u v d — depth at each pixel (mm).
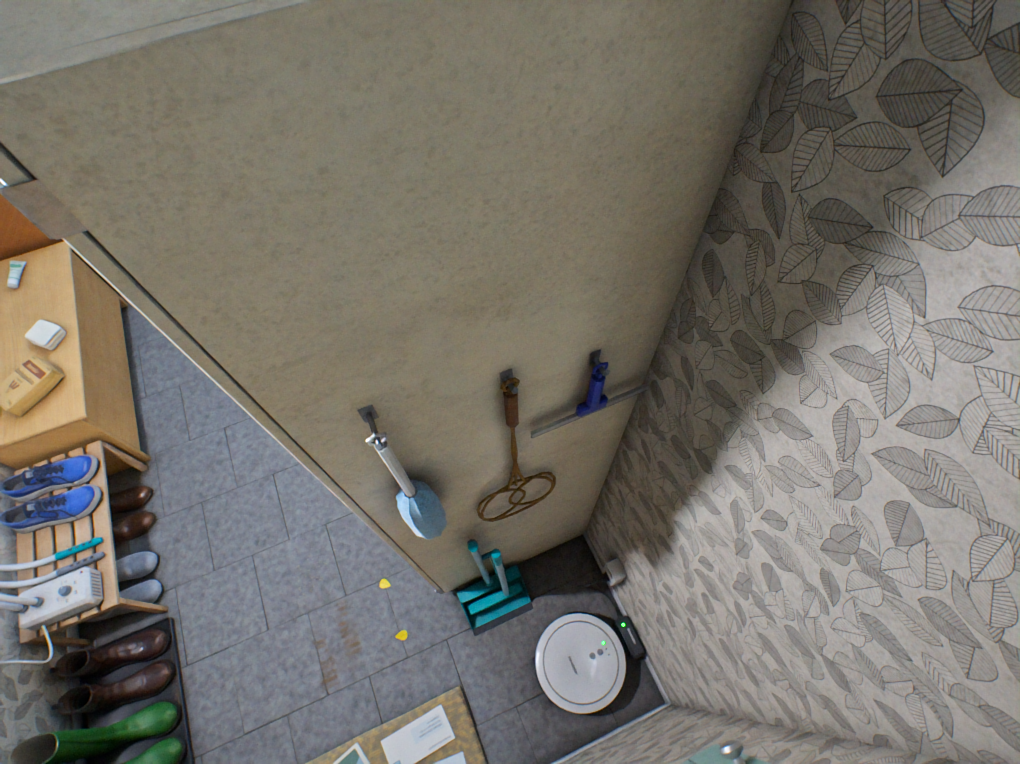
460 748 1931
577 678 1959
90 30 325
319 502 2347
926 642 623
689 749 1262
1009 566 489
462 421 907
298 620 2139
